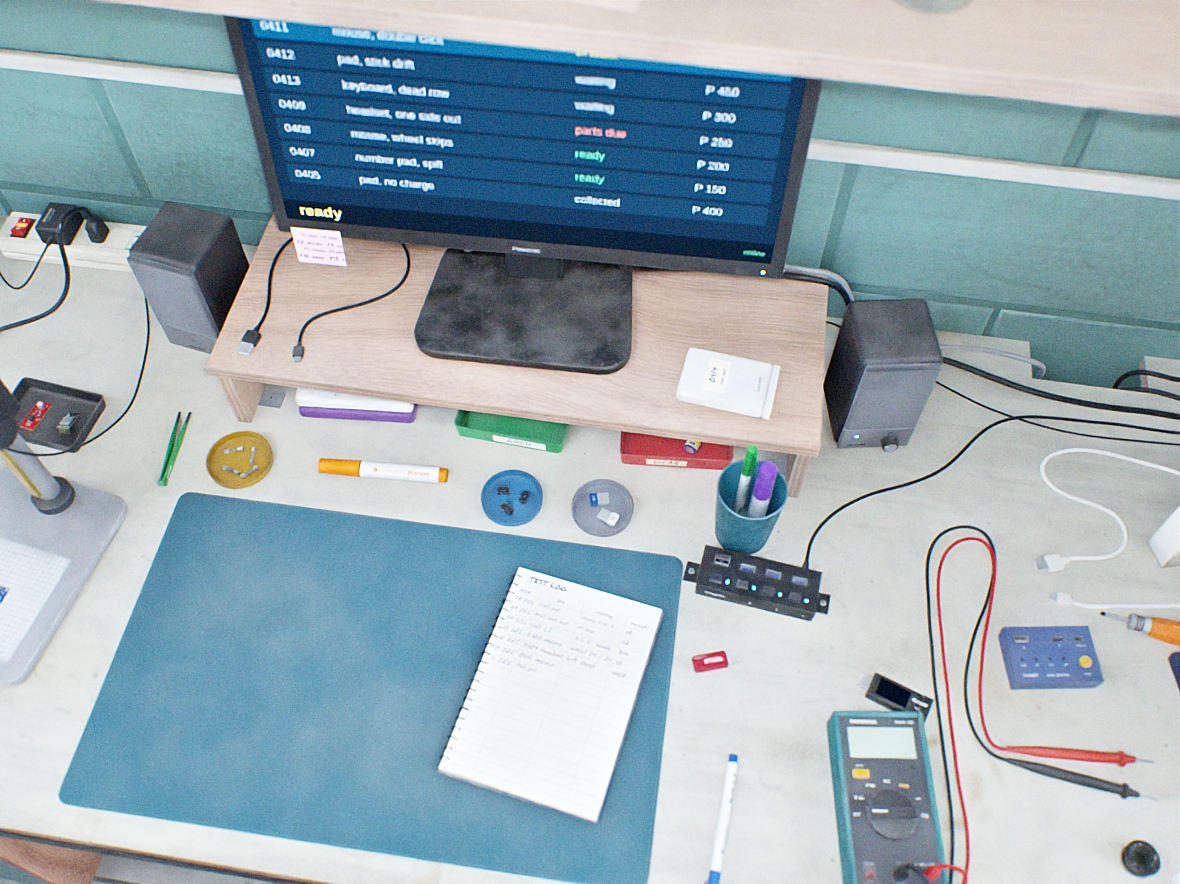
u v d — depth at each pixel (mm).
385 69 935
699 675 1037
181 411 1199
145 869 1647
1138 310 1198
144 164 1247
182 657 1040
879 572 1098
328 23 740
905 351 1060
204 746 994
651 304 1151
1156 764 994
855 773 950
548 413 1075
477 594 1079
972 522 1130
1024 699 1026
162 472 1144
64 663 1038
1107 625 1068
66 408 1198
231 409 1201
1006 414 1202
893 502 1143
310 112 978
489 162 998
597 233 1047
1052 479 1160
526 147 980
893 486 1149
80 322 1266
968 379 1231
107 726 1003
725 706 1020
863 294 1243
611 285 1150
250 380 1108
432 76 935
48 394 1208
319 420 1194
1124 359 1265
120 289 1294
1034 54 703
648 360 1111
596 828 957
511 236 1063
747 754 996
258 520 1122
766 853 948
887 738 970
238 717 1009
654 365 1107
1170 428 1197
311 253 1111
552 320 1123
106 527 1104
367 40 916
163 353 1242
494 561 1099
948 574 1097
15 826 956
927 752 962
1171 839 958
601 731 995
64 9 1081
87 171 1273
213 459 1163
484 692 1014
